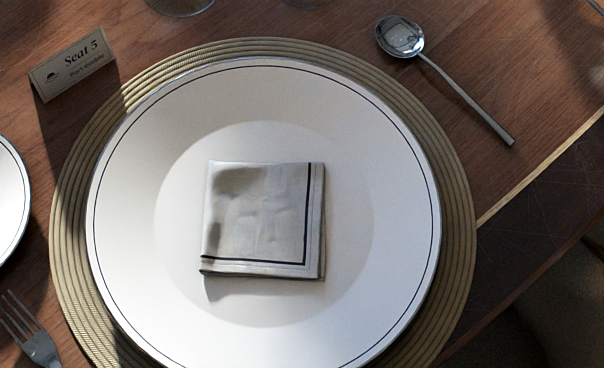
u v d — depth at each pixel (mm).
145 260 754
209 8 901
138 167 790
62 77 816
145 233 766
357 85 867
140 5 886
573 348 993
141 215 773
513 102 920
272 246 785
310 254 789
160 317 730
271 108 849
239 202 798
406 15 944
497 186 872
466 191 860
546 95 932
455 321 796
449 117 898
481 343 1060
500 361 1054
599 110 936
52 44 845
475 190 865
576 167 899
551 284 972
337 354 744
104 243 746
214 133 827
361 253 802
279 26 908
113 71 846
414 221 818
